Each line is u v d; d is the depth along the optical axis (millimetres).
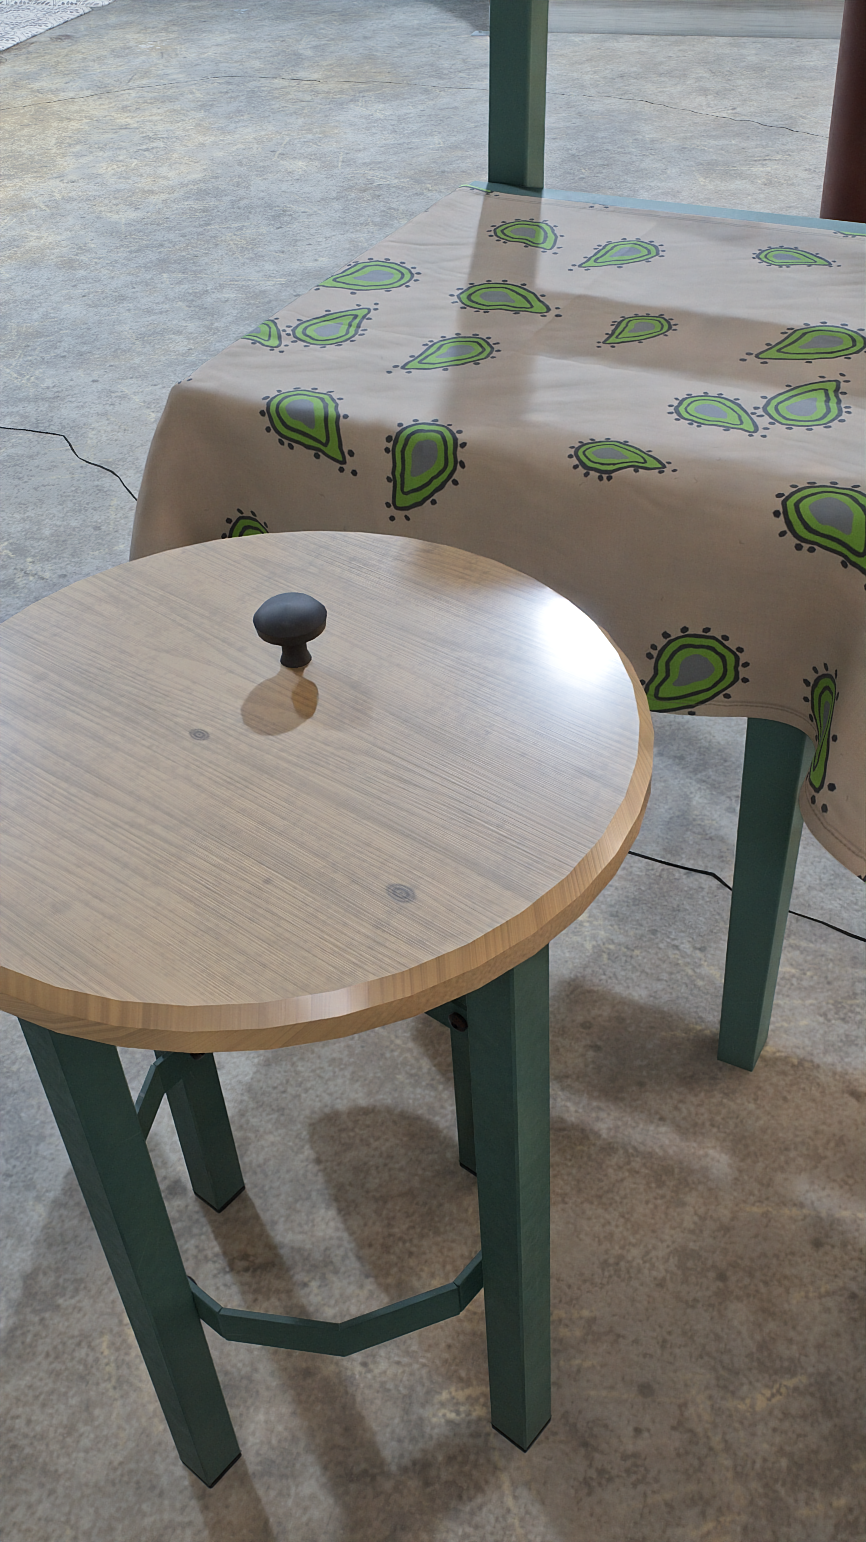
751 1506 769
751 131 2637
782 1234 893
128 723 591
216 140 2790
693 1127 959
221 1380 841
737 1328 847
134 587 673
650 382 810
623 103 2825
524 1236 662
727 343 845
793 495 700
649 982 1059
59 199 2563
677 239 981
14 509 1679
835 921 1096
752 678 777
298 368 853
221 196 2524
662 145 2604
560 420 781
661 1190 923
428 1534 768
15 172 2704
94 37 3529
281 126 2838
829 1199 911
